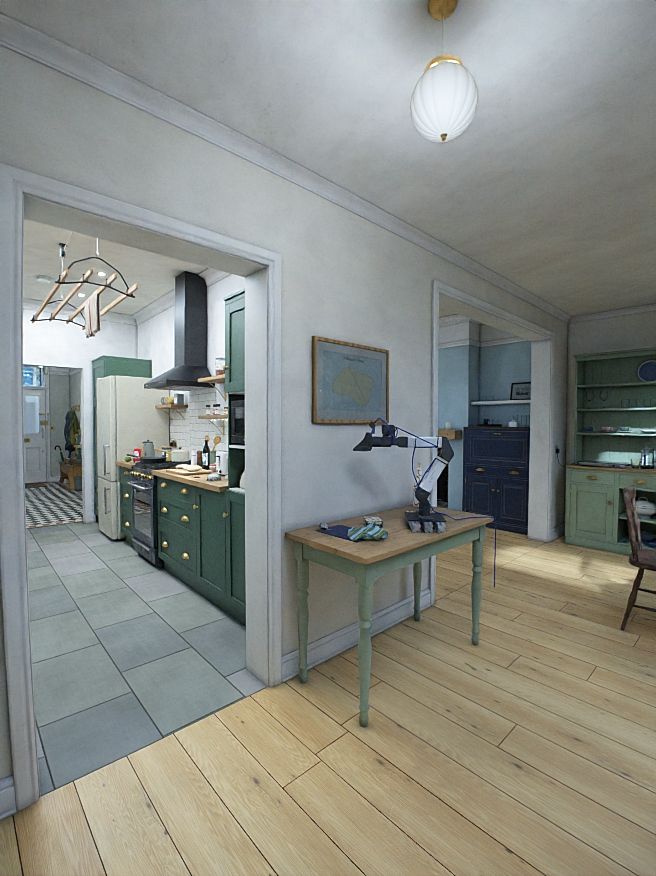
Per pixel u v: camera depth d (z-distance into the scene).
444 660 2.272
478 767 1.537
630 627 2.612
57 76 1.362
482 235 2.769
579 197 2.267
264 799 1.400
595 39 1.298
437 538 2.006
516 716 1.815
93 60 1.385
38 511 6.027
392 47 1.357
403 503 2.755
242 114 1.673
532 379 4.669
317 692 1.995
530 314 4.125
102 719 1.777
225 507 2.717
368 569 1.717
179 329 4.042
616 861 1.164
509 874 1.142
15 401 1.311
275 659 2.042
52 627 2.589
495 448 5.173
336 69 1.450
